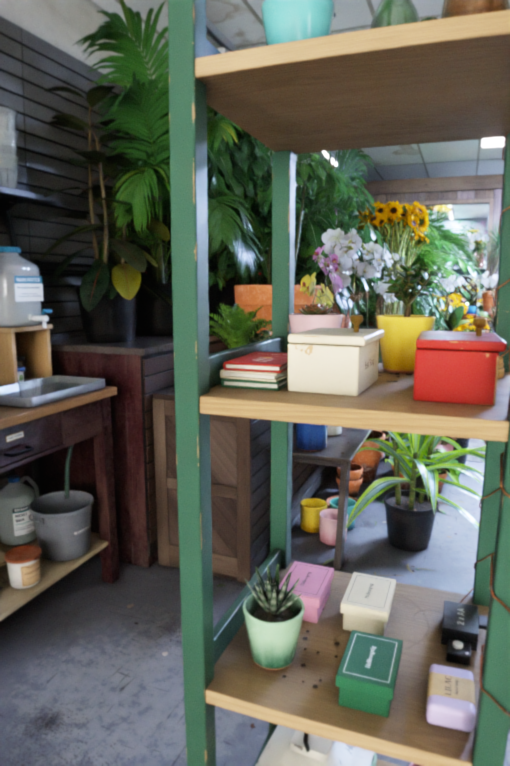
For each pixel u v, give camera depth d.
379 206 3.948
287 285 0.782
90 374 2.339
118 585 2.243
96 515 2.451
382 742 0.518
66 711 1.545
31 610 2.051
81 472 2.444
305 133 0.666
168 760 1.381
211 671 0.601
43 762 1.363
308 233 3.193
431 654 0.646
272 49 0.455
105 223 2.397
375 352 0.605
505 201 0.660
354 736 0.529
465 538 2.665
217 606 2.098
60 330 2.621
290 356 0.554
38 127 2.387
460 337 0.518
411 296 0.688
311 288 2.069
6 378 2.080
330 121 0.617
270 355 0.639
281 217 0.770
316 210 3.266
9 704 1.564
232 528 2.255
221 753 1.406
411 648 0.658
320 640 0.676
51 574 1.949
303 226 3.410
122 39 2.364
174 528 2.365
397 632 0.691
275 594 0.599
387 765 0.860
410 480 2.456
